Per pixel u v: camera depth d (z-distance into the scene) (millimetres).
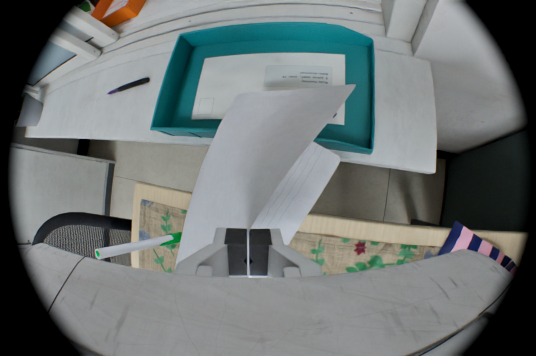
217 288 60
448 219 742
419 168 279
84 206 1032
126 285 54
